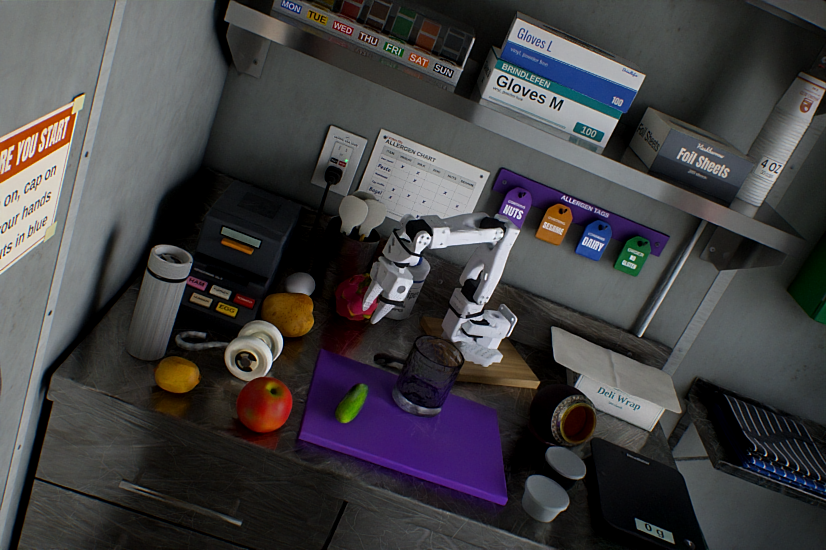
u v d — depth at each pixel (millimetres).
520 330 1586
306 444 1075
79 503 1111
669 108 1420
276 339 1166
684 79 1399
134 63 905
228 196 1319
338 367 1242
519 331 1587
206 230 1241
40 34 651
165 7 940
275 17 1158
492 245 1357
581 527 1153
